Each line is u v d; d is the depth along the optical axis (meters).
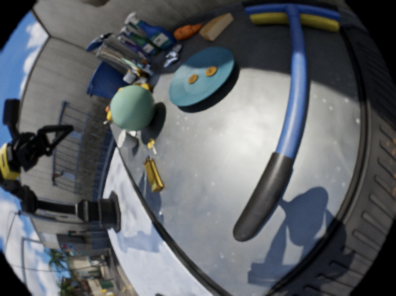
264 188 0.096
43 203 0.204
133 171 0.325
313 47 0.082
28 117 0.557
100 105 1.363
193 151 0.201
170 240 0.252
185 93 0.242
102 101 1.359
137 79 0.575
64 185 1.270
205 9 0.258
